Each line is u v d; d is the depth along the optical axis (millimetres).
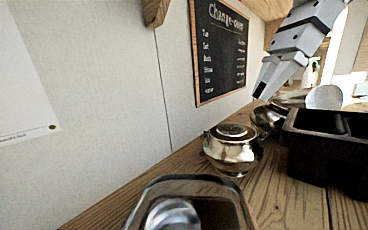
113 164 258
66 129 198
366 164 168
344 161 191
